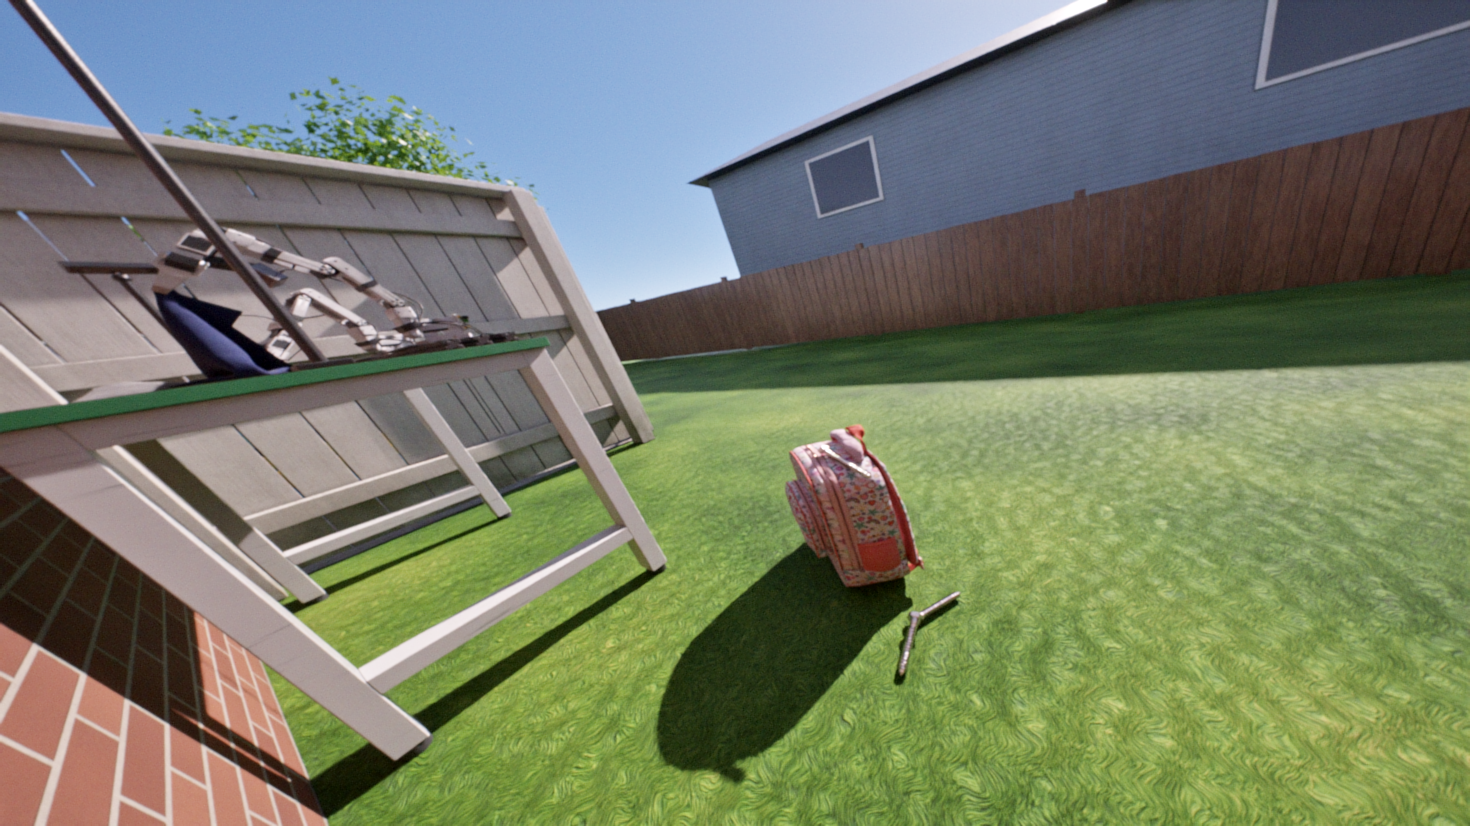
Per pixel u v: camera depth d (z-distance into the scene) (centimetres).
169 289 63.8
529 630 92.3
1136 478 113.6
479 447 173.9
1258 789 46.1
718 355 747.8
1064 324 426.8
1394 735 48.9
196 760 47.4
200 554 50.0
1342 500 91.1
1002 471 130.4
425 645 67.4
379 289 82.5
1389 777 45.3
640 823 52.5
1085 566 84.0
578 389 214.4
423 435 162.0
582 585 106.1
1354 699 53.2
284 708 81.3
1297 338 228.4
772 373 419.6
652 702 69.3
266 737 66.1
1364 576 71.1
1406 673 55.2
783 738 60.0
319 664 57.9
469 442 174.5
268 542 111.3
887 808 49.9
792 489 89.9
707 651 78.2
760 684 69.4
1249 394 159.9
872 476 78.0
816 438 192.5
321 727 75.3
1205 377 188.4
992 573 86.4
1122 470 119.1
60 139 101.7
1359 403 136.9
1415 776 45.1
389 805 59.7
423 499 161.7
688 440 224.5
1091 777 49.6
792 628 80.4
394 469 154.8
